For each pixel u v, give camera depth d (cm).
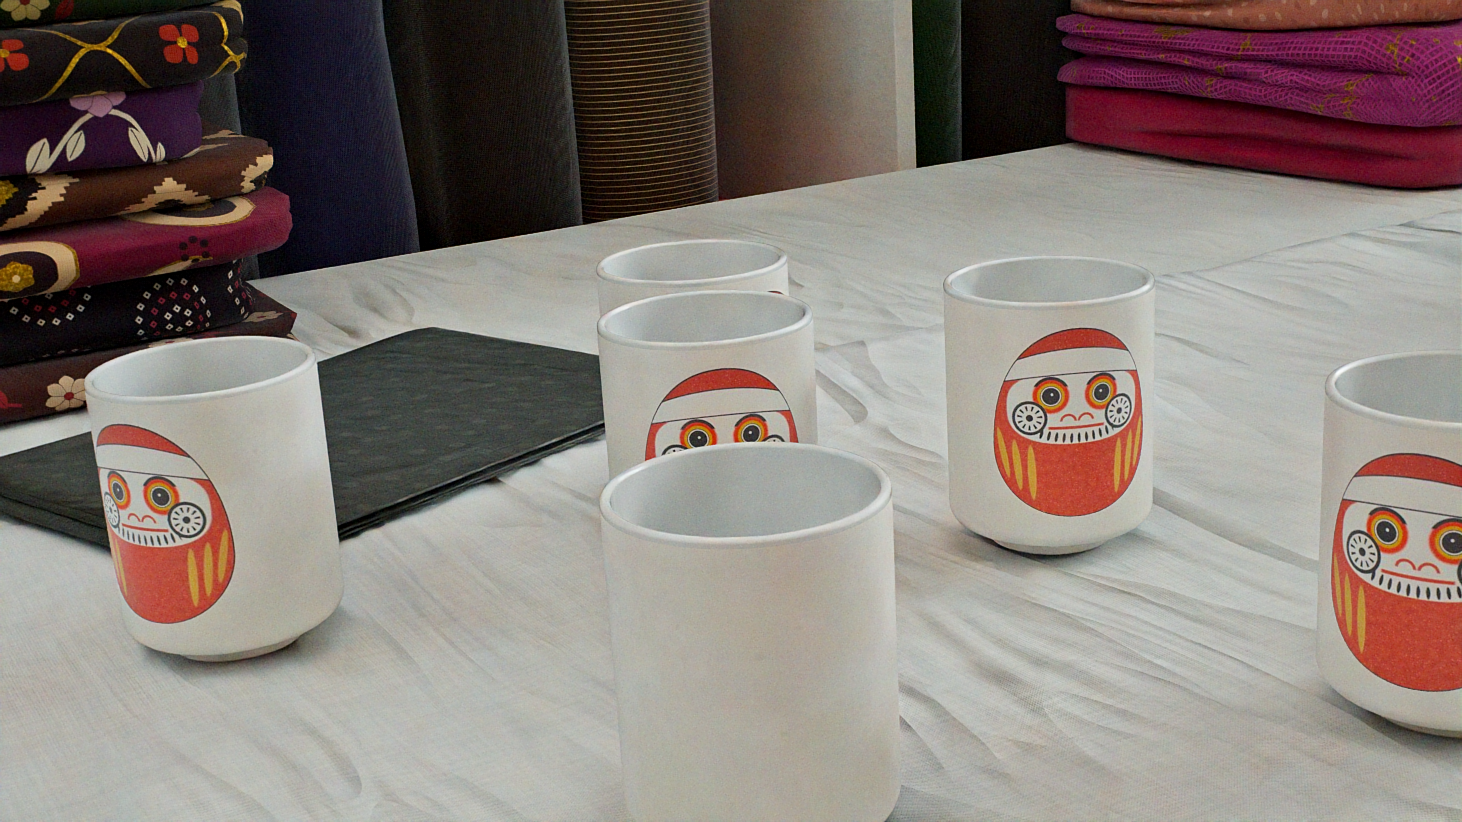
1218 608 63.5
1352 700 53.8
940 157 155.4
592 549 71.7
